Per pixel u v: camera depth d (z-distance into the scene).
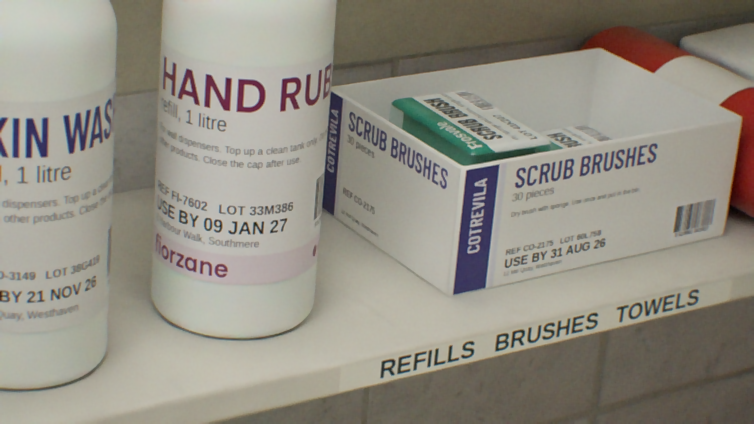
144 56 1.117
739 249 1.133
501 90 1.183
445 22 1.227
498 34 1.254
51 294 0.892
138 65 1.117
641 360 1.444
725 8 1.357
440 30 1.227
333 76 1.194
